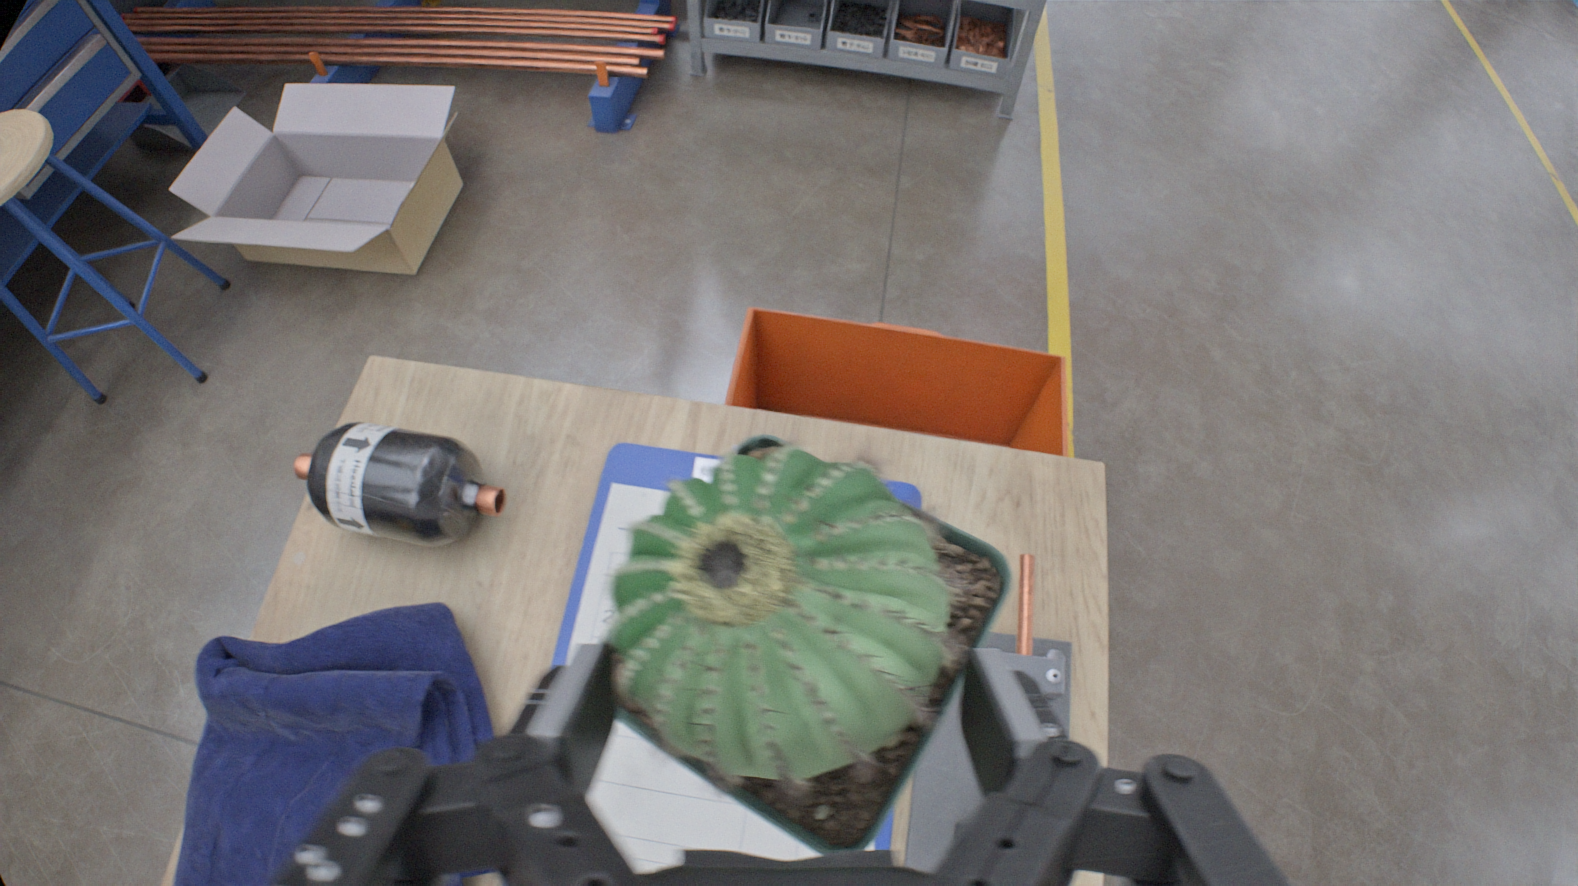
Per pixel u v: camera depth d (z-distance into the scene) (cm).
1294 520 145.1
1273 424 155.8
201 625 118.9
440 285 157.3
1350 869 113.6
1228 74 219.1
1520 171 216.4
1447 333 174.7
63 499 126.9
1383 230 191.0
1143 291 170.1
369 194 168.6
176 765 107.4
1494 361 172.0
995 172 184.8
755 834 42.3
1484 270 188.8
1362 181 200.7
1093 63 212.9
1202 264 176.2
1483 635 135.6
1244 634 133.2
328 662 38.9
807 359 126.6
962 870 8.8
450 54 175.6
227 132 148.0
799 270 164.9
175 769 107.1
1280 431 155.1
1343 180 199.6
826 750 14.5
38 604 116.8
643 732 18.6
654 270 162.4
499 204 169.3
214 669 36.4
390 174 168.9
